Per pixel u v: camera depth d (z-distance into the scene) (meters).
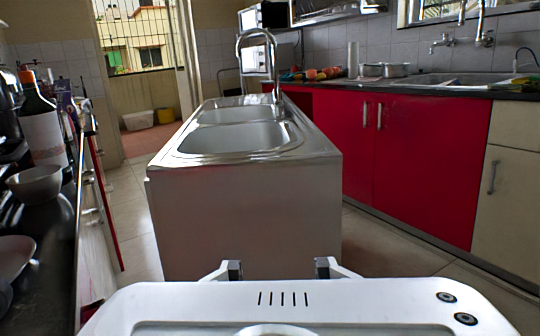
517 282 1.219
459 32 1.660
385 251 1.526
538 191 1.046
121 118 5.390
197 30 3.435
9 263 0.400
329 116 1.918
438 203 1.385
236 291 0.161
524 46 1.427
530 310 1.111
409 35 1.914
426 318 0.124
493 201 1.180
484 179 1.192
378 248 1.554
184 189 0.744
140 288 0.175
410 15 1.977
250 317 0.138
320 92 1.945
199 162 0.739
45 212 0.543
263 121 1.116
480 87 1.176
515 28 1.443
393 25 1.996
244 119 1.501
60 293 0.335
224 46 3.626
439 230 1.409
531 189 1.063
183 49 3.647
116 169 3.288
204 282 0.176
